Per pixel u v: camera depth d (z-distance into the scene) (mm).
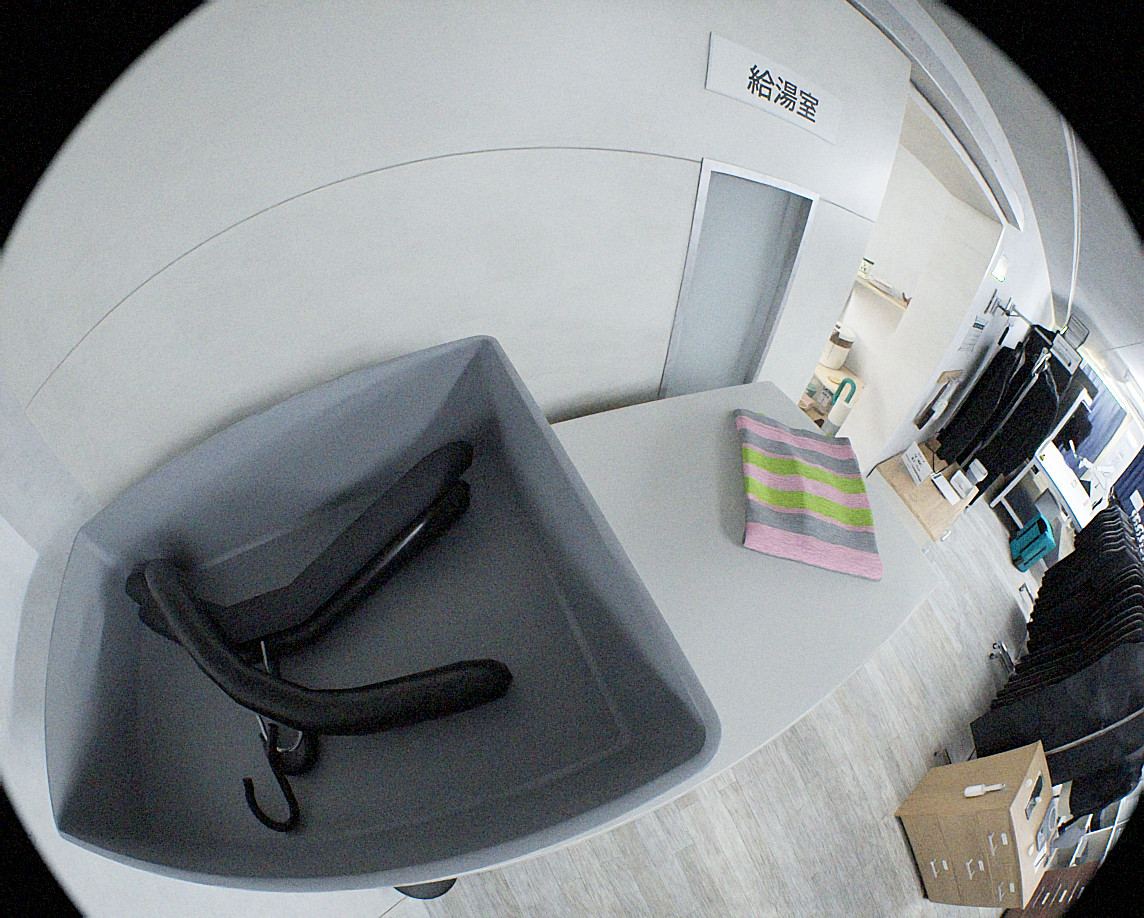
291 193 148
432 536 270
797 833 1151
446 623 249
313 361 264
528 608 258
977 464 1347
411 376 249
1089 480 1837
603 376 421
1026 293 736
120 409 165
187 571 249
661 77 157
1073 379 1712
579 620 246
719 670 235
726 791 1324
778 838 1152
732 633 251
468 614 254
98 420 150
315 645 230
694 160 233
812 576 278
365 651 232
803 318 449
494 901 1016
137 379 163
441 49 104
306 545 280
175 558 232
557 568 261
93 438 154
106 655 139
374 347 284
